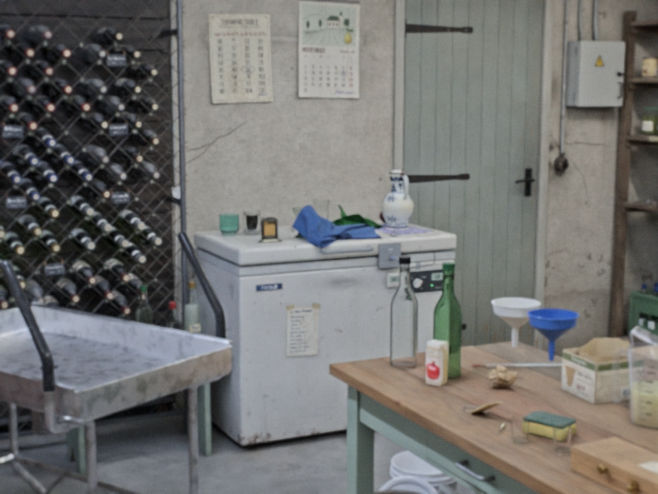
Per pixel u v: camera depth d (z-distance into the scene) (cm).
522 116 556.6
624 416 233.0
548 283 579.8
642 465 189.9
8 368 310.1
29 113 442.1
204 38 475.4
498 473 215.5
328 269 443.8
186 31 471.3
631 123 578.0
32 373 304.8
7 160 440.9
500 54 545.1
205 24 474.6
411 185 533.2
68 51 415.7
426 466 373.5
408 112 526.4
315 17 497.0
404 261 268.8
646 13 582.8
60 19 442.1
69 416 262.6
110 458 433.2
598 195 586.5
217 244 446.4
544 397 247.0
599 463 193.6
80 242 435.4
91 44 435.1
